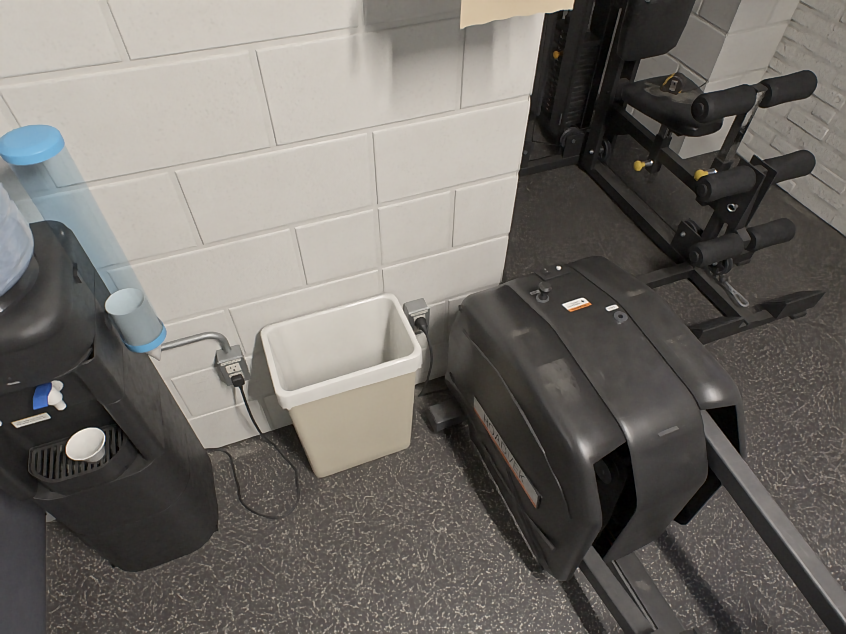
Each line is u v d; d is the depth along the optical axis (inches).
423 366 76.41
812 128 99.41
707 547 65.26
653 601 58.02
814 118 98.88
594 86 107.33
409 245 59.12
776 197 106.39
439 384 79.35
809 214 103.23
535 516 56.09
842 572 63.73
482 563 63.93
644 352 50.79
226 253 51.53
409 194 54.22
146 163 43.00
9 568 52.17
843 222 98.81
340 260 57.11
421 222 57.39
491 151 54.09
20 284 36.86
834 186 98.57
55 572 63.40
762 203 105.27
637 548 59.09
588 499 46.21
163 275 50.81
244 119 43.23
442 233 59.60
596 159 105.90
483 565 63.79
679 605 61.35
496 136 53.03
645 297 54.83
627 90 87.09
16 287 36.61
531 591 62.09
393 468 71.22
